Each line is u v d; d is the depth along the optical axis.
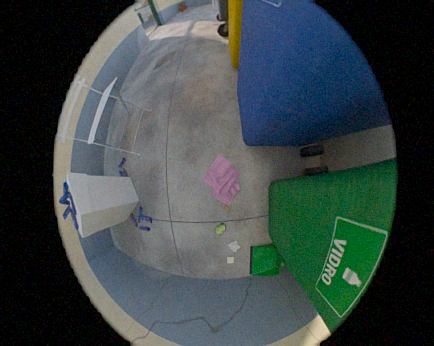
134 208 0.613
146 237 0.606
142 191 0.619
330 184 0.158
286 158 0.634
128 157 0.625
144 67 0.663
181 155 0.629
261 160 0.631
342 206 0.111
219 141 0.633
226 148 0.632
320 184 0.196
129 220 0.608
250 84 0.296
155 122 0.636
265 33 0.096
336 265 0.080
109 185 0.362
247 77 0.312
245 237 0.615
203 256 0.608
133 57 0.597
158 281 0.467
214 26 0.698
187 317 0.249
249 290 0.466
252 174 0.628
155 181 0.622
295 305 0.225
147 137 0.632
